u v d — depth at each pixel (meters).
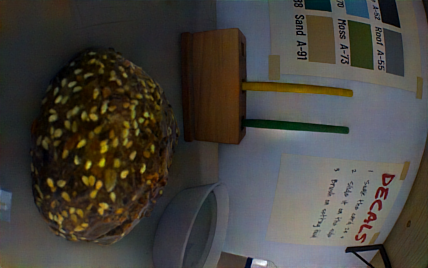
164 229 0.141
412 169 0.202
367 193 0.248
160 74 0.147
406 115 0.193
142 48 0.121
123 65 0.074
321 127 0.167
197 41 0.172
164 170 0.096
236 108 0.177
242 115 0.193
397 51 0.173
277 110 0.277
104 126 0.060
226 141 0.189
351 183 0.257
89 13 0.070
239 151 0.316
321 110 0.253
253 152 0.308
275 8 0.232
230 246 0.387
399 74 0.182
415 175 0.200
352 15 0.190
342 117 0.243
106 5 0.079
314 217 0.296
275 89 0.174
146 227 0.137
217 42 0.165
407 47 0.160
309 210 0.297
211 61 0.173
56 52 0.058
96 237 0.064
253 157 0.310
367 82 0.211
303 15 0.220
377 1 0.160
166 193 0.169
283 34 0.240
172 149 0.122
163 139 0.102
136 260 0.119
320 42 0.224
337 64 0.224
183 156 0.199
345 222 0.275
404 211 0.207
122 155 0.067
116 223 0.068
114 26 0.091
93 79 0.058
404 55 0.168
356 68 0.213
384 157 0.225
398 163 0.213
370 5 0.169
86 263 0.072
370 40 0.190
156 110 0.090
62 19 0.055
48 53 0.054
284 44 0.244
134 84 0.078
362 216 0.259
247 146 0.309
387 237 0.236
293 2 0.219
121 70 0.073
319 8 0.207
